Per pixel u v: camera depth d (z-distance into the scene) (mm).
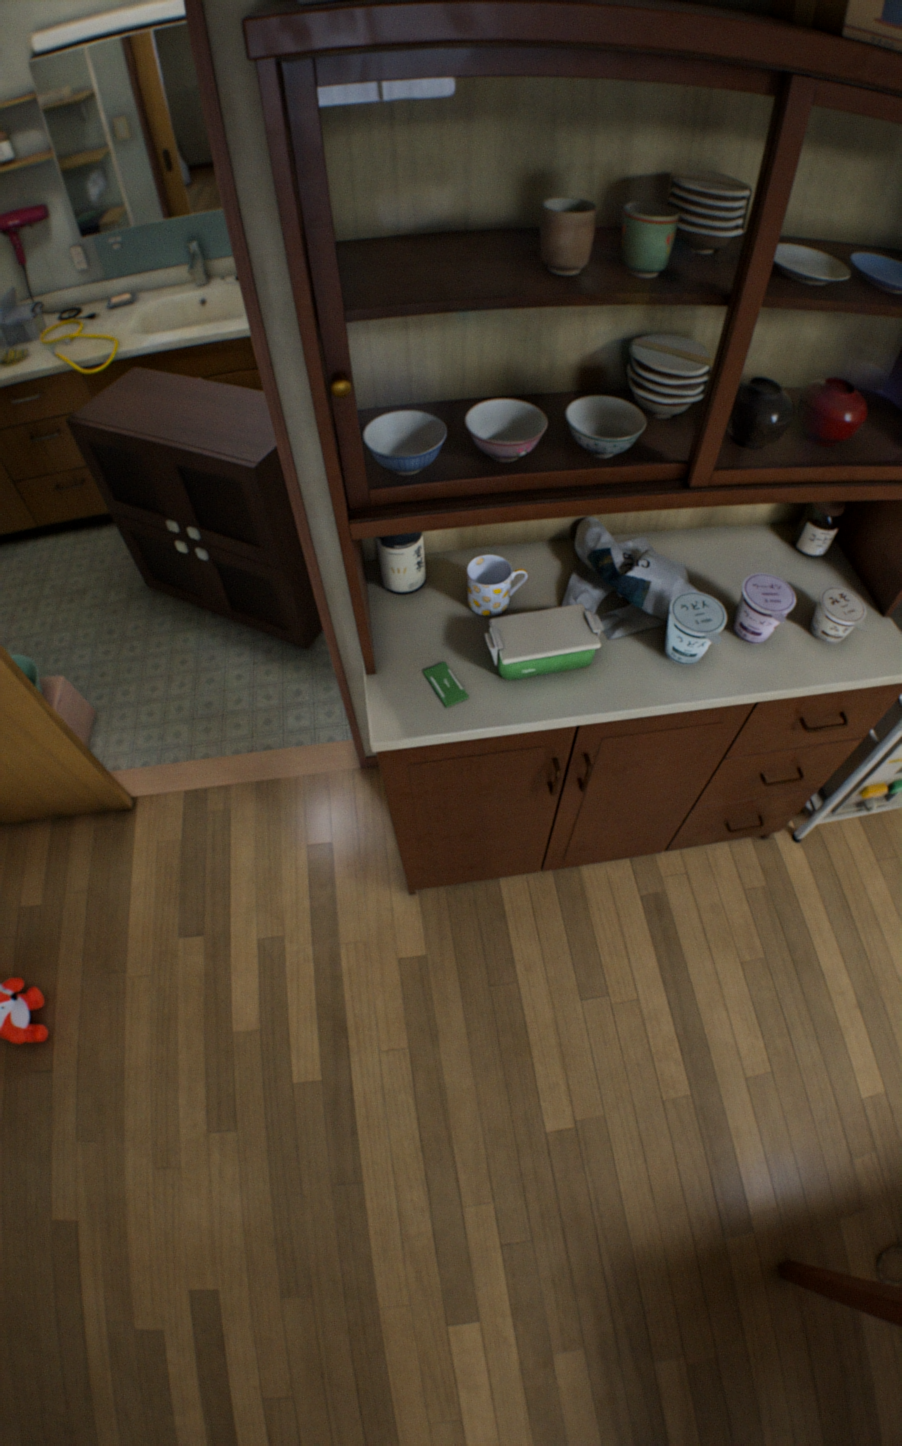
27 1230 1397
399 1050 1670
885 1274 1318
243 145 719
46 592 2533
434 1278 1383
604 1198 1473
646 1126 1559
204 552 2116
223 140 705
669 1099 1591
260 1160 1525
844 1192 1439
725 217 757
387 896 1886
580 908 1860
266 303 916
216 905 1873
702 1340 1280
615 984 1749
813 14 505
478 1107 1595
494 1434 1182
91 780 1856
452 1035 1689
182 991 1745
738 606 1228
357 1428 1189
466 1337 1309
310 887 1901
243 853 1955
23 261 2059
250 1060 1654
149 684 2280
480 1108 1593
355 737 1947
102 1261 1373
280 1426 1185
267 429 1785
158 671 2309
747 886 1880
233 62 626
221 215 2146
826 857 1918
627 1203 1464
